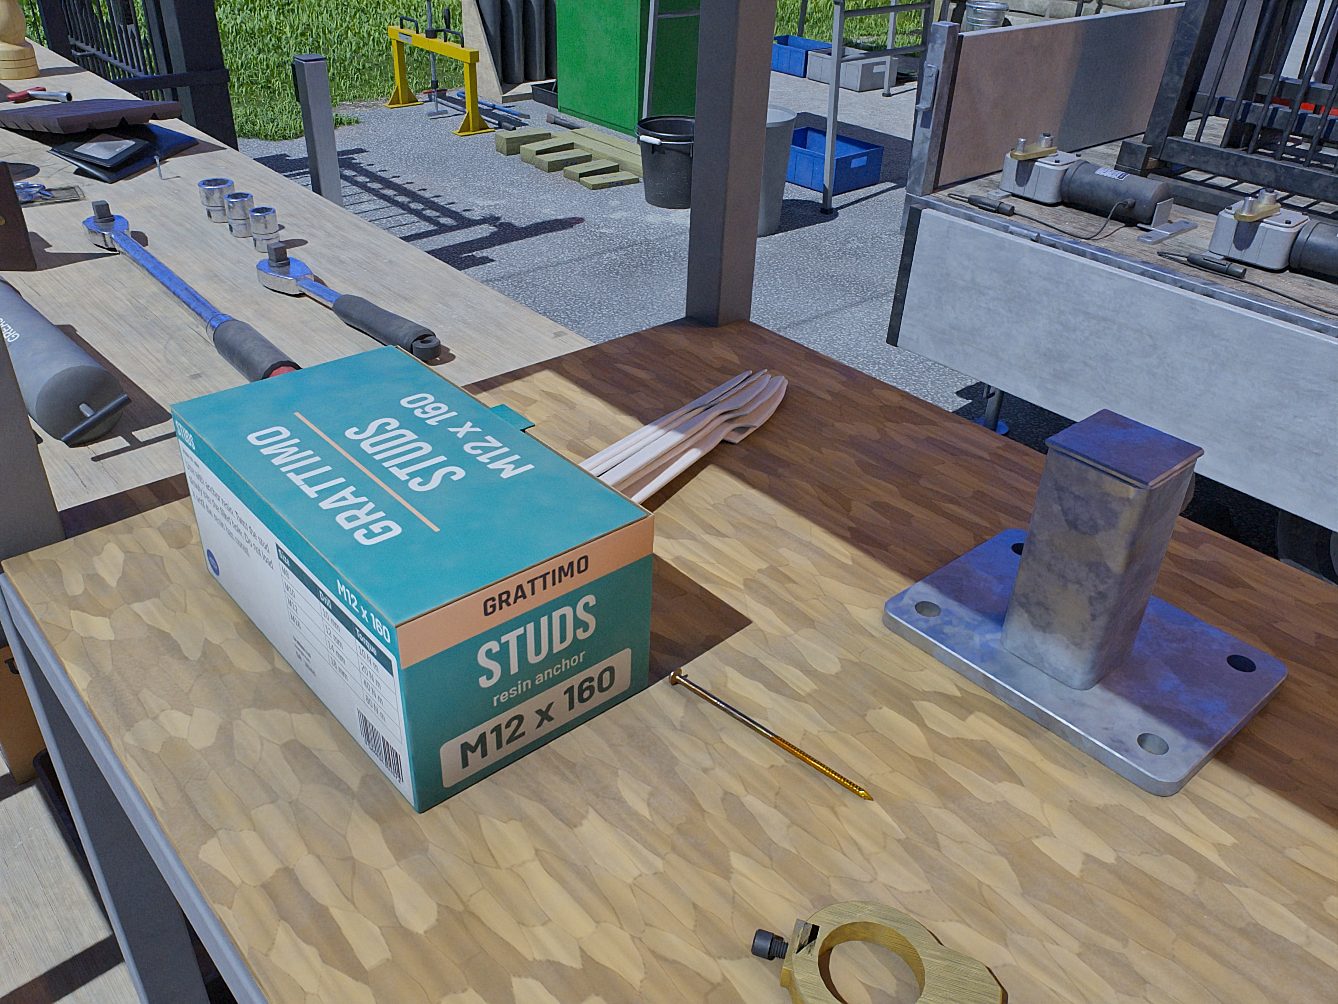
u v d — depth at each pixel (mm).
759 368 664
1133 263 1977
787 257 3693
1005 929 333
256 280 998
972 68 2227
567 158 4456
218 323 848
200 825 355
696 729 401
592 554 363
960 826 367
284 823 357
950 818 370
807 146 4672
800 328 3186
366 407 431
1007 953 326
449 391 446
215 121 2865
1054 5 7109
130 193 1196
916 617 449
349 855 347
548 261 3571
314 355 870
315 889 336
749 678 425
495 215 3946
